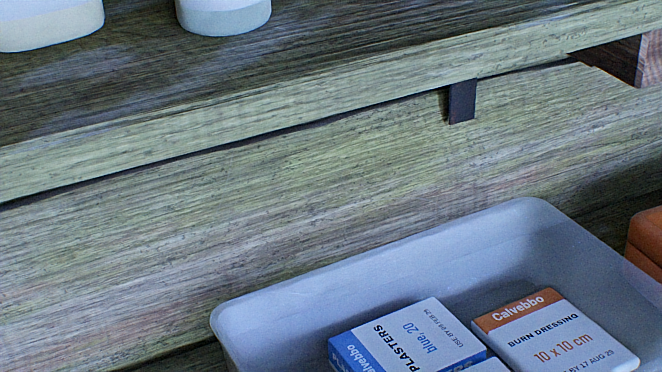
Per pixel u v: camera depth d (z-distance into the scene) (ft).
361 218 2.483
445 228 2.647
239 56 1.375
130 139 1.229
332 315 2.495
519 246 2.731
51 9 1.398
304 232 2.416
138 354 2.363
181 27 1.481
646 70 1.697
